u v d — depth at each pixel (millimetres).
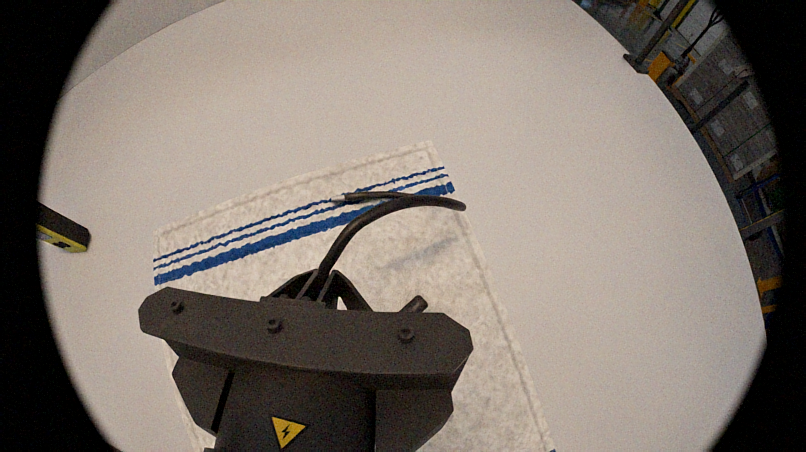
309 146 278
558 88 362
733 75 1136
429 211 262
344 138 285
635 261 270
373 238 248
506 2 467
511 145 305
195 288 211
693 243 295
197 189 248
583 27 488
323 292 117
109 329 175
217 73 313
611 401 209
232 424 57
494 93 335
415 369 65
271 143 276
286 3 396
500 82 346
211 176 255
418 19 390
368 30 365
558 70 382
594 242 272
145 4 293
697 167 367
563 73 381
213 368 81
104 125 267
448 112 312
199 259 221
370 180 268
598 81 394
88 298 179
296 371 74
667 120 401
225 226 236
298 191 256
